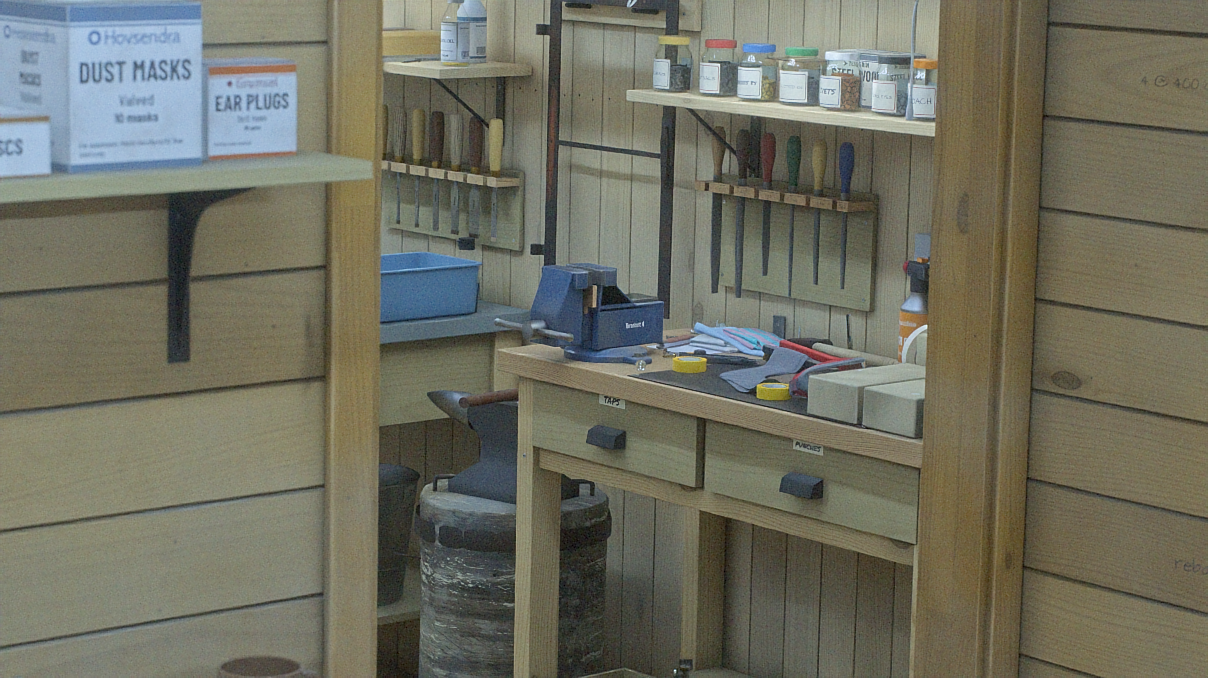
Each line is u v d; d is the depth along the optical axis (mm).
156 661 3046
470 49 6210
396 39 6318
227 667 3020
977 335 3783
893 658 5546
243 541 3094
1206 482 3619
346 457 3143
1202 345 3606
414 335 6070
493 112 6308
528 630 5571
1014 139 3730
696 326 5626
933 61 5063
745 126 5726
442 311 6139
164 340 3000
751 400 5052
